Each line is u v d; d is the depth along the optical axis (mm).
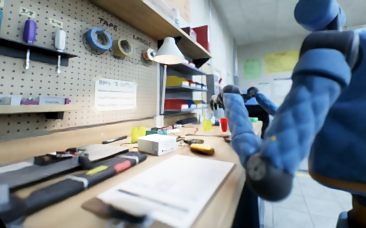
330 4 530
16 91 559
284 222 1497
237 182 391
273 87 4401
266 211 1646
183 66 1371
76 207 310
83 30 776
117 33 948
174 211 283
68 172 475
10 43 526
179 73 1595
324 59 345
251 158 351
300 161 324
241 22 3519
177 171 444
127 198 318
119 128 911
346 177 409
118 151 596
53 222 268
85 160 475
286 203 1772
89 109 779
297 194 1941
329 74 336
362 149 386
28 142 573
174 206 297
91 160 509
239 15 3239
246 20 3442
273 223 1486
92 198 333
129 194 340
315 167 457
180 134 990
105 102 853
